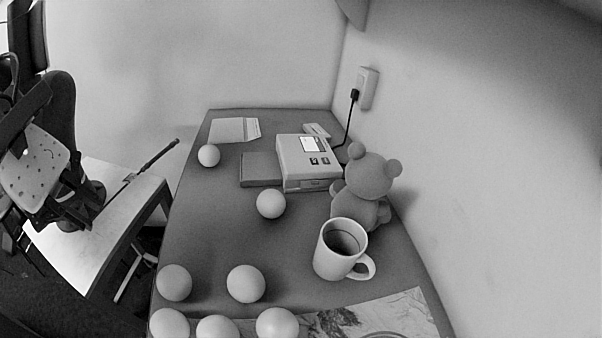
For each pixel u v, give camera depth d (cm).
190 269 35.1
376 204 38.7
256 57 77.1
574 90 9.0
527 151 18.4
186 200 47.6
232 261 37.9
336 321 30.9
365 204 37.7
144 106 78.9
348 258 30.7
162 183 55.7
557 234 12.9
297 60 80.6
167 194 59.0
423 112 40.7
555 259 12.5
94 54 56.0
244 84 83.5
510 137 21.2
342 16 70.2
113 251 37.1
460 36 26.5
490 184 25.5
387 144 55.6
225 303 31.5
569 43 7.2
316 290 35.4
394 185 53.1
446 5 26.9
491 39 20.4
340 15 69.9
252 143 68.9
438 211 37.6
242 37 70.7
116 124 79.9
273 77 83.8
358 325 30.4
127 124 81.7
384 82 54.0
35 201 11.8
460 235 31.4
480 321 22.9
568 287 9.0
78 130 74.3
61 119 28.2
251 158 58.5
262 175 53.6
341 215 39.3
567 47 7.8
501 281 21.1
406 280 37.5
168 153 96.9
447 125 34.3
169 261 35.3
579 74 7.4
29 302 52.5
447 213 35.1
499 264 22.2
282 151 55.2
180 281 28.1
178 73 74.2
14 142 8.6
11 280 50.7
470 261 28.3
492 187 25.1
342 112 84.7
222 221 44.6
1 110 7.0
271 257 39.7
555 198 13.8
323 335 28.9
